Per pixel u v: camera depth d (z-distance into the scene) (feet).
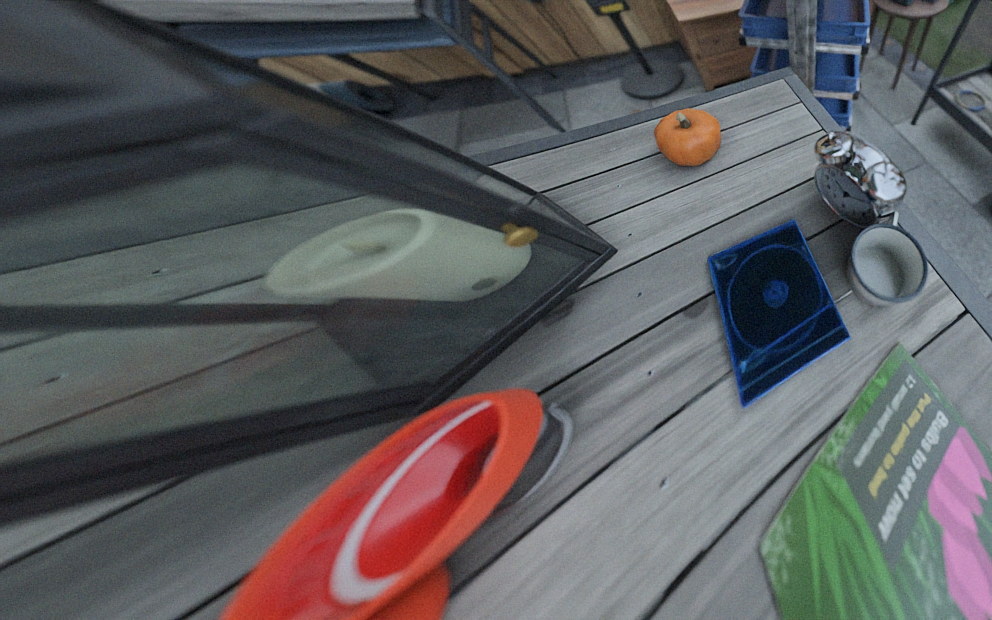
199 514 0.936
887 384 0.994
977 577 0.813
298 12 3.220
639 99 5.340
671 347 1.057
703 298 1.186
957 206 4.154
